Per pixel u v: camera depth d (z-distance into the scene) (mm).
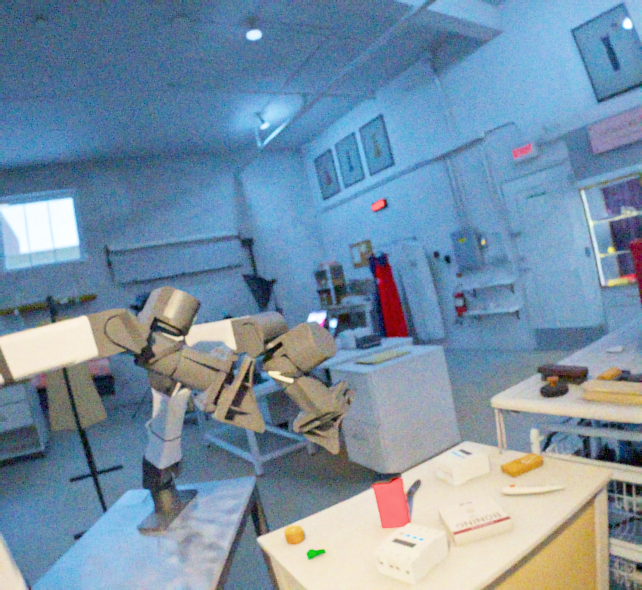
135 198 7119
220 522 853
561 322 4657
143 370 6876
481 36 4562
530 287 4946
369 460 2690
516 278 5100
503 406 909
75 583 650
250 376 608
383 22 4577
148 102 5387
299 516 2299
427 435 2711
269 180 8349
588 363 1006
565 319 4607
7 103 4349
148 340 582
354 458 2847
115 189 6971
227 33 4258
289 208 8483
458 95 5273
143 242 6999
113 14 3459
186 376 596
